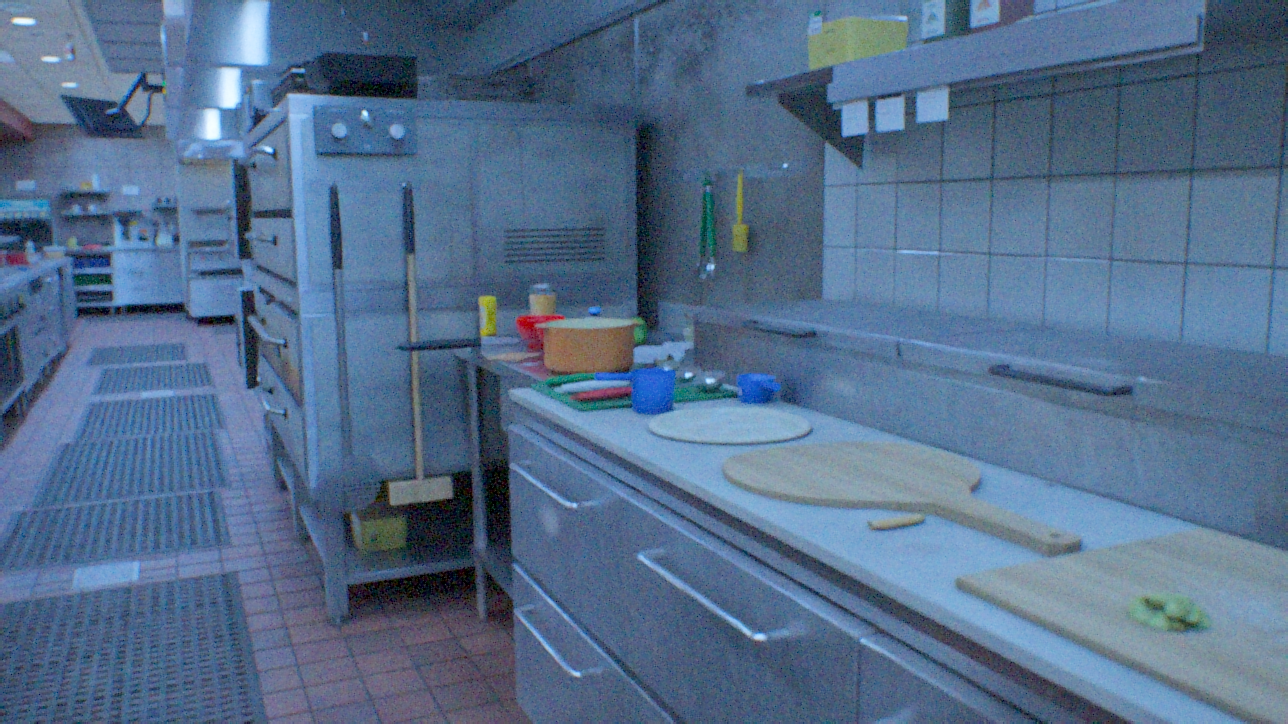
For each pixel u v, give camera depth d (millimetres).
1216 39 1635
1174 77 1733
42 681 2942
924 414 1764
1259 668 857
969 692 1021
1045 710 948
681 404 2145
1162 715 809
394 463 3322
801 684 1275
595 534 1885
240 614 3434
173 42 4615
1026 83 2027
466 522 3913
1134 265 1828
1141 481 1371
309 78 3210
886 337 1839
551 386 2323
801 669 1273
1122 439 1394
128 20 6699
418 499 3308
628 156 3516
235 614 3434
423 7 5010
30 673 3006
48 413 7046
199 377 8539
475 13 4696
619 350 2564
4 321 6035
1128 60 1465
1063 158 1957
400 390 3299
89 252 13889
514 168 3358
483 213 3335
